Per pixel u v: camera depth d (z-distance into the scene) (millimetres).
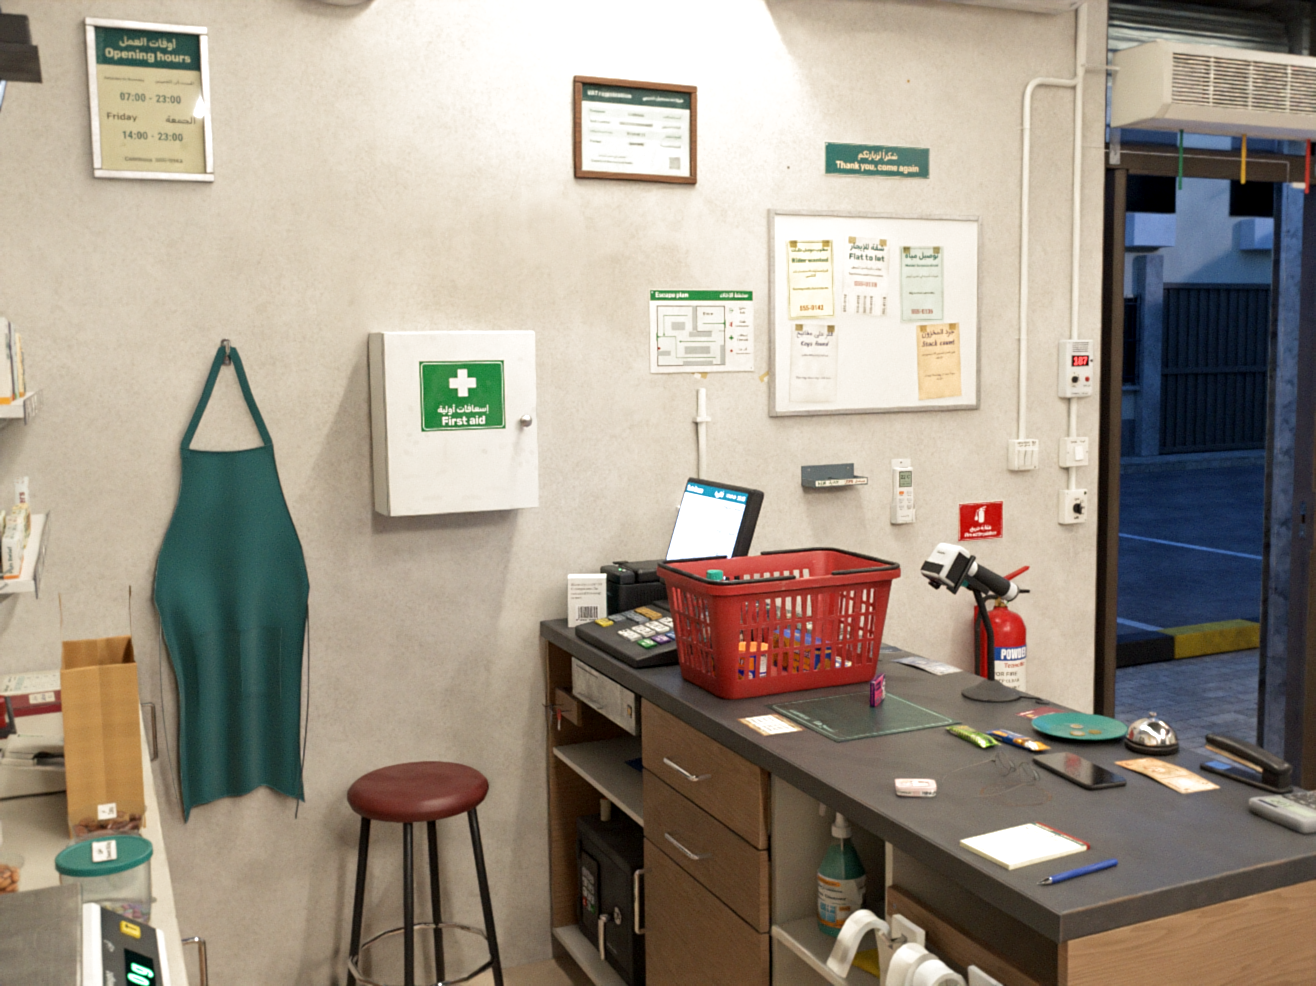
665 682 2621
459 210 3100
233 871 3022
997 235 3740
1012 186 3746
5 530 2043
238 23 2863
